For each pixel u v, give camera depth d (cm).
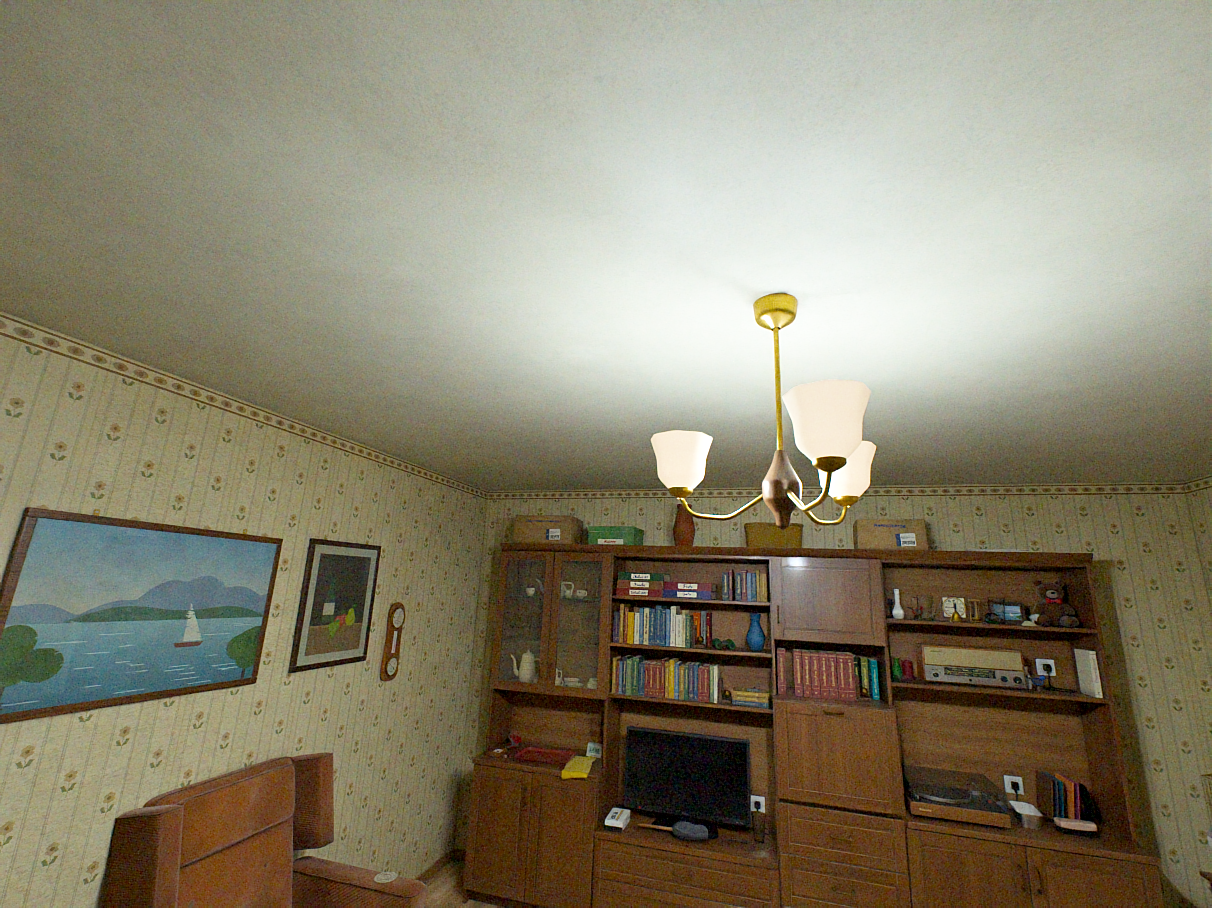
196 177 104.0
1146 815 279.3
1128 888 240.6
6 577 160.3
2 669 158.8
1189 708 284.6
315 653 266.2
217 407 224.6
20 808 162.8
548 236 117.0
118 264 134.8
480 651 403.9
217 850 202.9
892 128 86.7
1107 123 84.2
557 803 317.6
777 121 86.4
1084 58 74.5
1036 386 185.0
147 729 196.1
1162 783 280.5
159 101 87.5
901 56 75.2
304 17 73.4
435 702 360.2
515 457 318.7
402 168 99.5
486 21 72.9
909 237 112.4
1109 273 121.5
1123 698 293.1
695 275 129.0
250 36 76.3
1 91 86.9
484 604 412.1
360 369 195.4
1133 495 313.6
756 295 136.5
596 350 171.7
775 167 95.6
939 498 341.7
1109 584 306.8
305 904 228.4
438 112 87.3
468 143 93.2
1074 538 316.7
